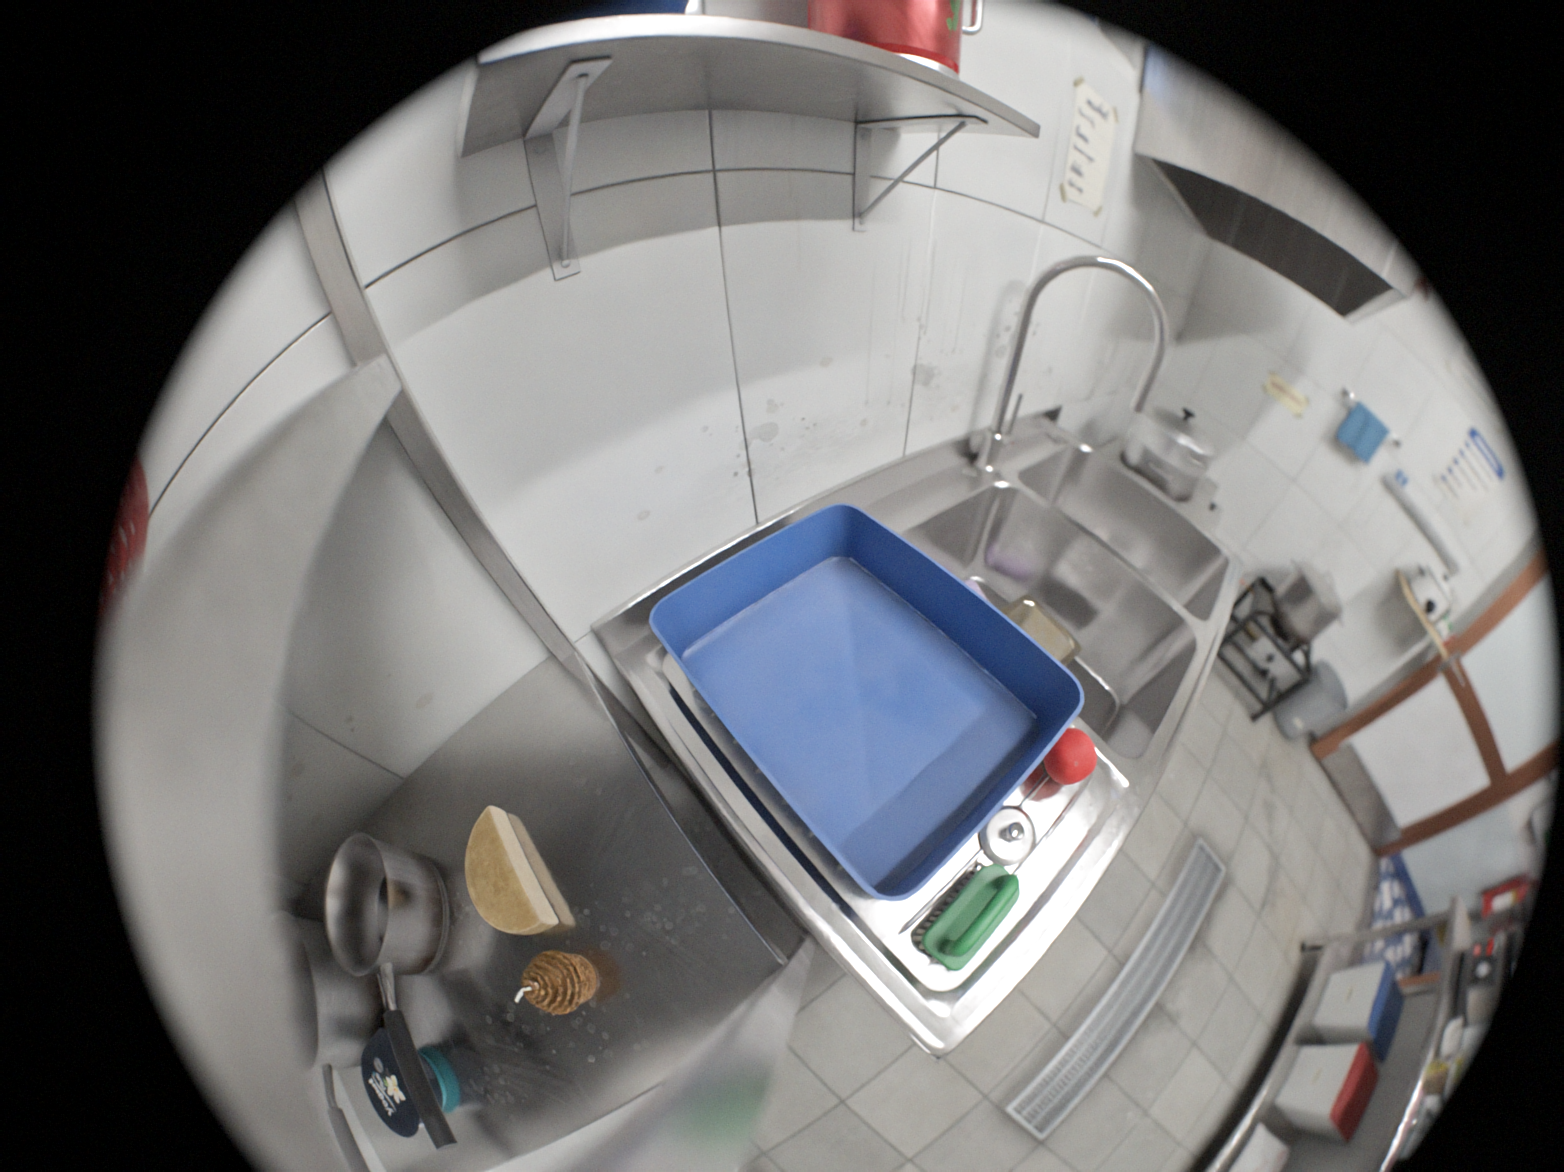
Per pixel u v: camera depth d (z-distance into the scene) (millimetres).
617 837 355
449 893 314
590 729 406
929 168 228
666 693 495
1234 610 1572
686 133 121
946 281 393
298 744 225
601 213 155
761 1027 142
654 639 534
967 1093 870
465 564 305
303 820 256
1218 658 1460
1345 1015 481
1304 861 1078
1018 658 448
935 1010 336
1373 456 524
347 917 238
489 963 287
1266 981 876
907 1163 764
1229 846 1163
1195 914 1062
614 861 345
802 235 262
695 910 328
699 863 347
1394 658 793
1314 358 542
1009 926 377
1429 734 613
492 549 297
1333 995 602
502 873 304
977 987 344
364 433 81
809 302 336
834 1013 1006
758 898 677
